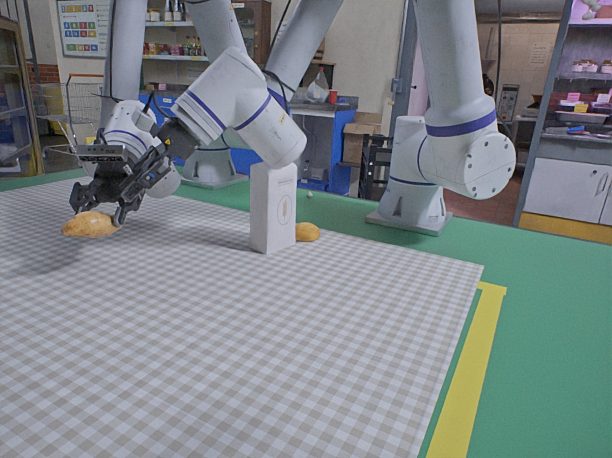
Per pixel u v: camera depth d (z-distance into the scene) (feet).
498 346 2.224
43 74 22.177
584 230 10.609
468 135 3.069
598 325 2.478
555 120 11.081
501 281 2.978
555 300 2.748
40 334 2.111
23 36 21.014
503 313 2.554
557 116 11.313
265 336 2.194
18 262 2.861
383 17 11.063
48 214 3.809
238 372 1.918
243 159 12.612
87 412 1.650
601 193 10.166
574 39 12.730
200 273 2.845
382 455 1.531
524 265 3.272
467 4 2.754
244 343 2.127
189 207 4.223
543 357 2.152
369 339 2.217
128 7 3.371
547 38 17.875
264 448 1.533
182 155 2.566
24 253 3.001
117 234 3.436
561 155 10.332
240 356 2.027
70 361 1.930
